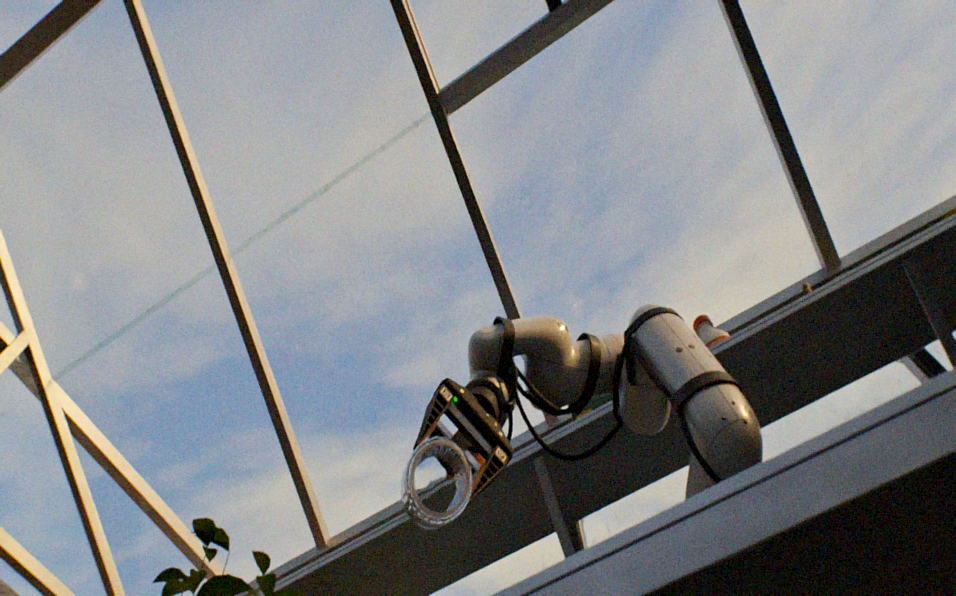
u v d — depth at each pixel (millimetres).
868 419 360
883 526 391
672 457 1057
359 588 1166
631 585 369
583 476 1067
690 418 704
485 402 850
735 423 671
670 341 783
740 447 660
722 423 674
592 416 1022
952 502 385
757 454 665
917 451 333
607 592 375
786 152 1205
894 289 930
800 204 1209
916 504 384
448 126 1352
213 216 1507
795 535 392
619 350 952
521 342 903
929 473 373
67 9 1541
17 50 1577
